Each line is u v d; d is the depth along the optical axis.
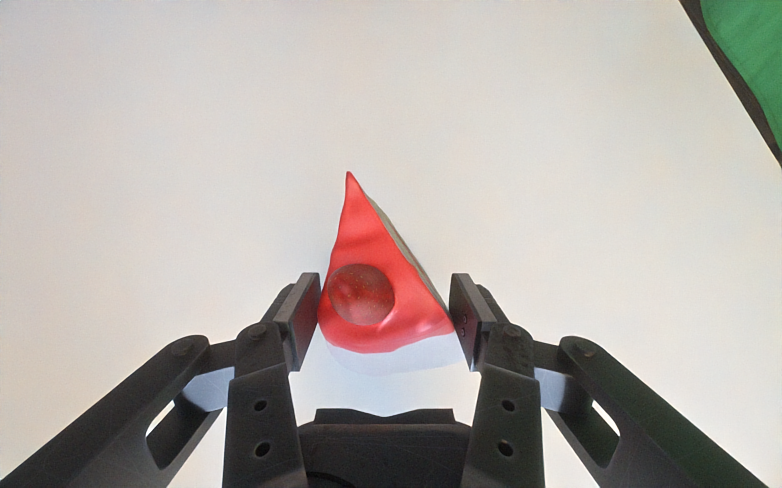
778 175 0.362
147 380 0.066
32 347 0.285
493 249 0.326
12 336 0.286
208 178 0.333
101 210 0.319
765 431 0.293
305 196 0.332
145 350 0.288
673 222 0.342
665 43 0.404
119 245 0.311
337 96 0.364
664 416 0.058
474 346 0.093
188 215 0.322
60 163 0.330
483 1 0.409
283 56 0.375
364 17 0.395
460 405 0.287
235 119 0.351
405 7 0.402
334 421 0.058
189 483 0.264
